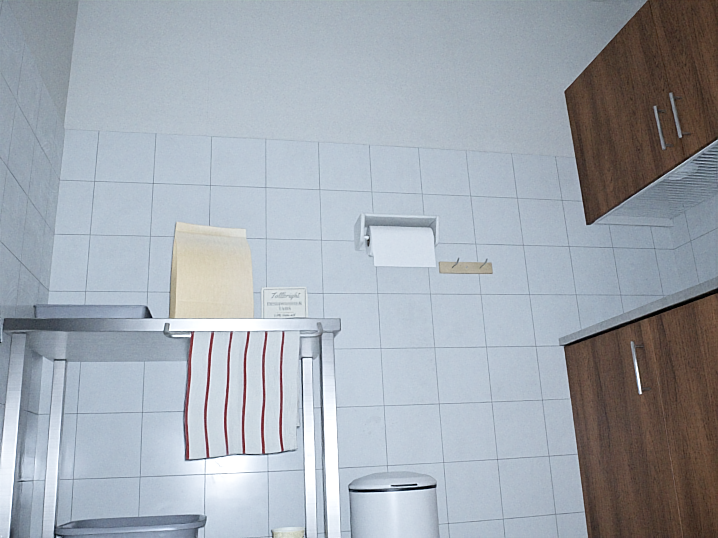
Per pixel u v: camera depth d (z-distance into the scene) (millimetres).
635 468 1934
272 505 2004
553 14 2857
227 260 1808
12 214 1678
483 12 2773
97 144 2227
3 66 1575
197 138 2313
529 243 2475
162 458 1977
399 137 2498
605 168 2420
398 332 2258
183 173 2263
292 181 2342
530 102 2682
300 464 2059
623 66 2309
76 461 1922
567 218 2545
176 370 2063
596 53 2843
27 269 1819
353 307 2251
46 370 1979
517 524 2148
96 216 2153
